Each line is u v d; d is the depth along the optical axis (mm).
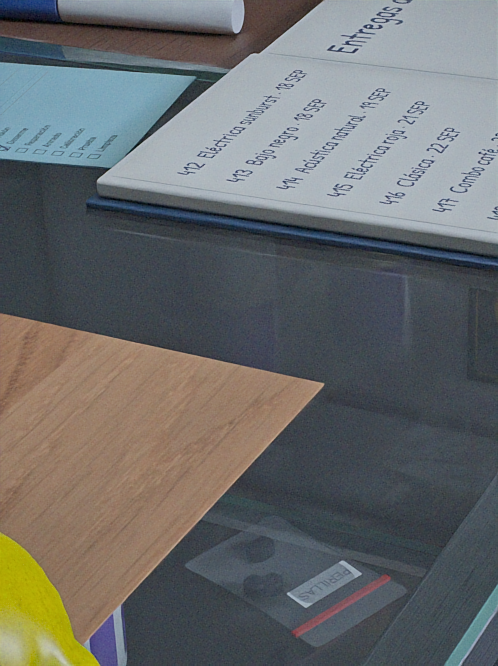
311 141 767
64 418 605
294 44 876
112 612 515
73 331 656
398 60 851
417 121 780
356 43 873
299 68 840
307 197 720
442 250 693
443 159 745
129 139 805
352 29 890
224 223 723
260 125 784
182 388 618
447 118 782
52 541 545
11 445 592
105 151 794
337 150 758
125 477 573
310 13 913
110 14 923
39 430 600
